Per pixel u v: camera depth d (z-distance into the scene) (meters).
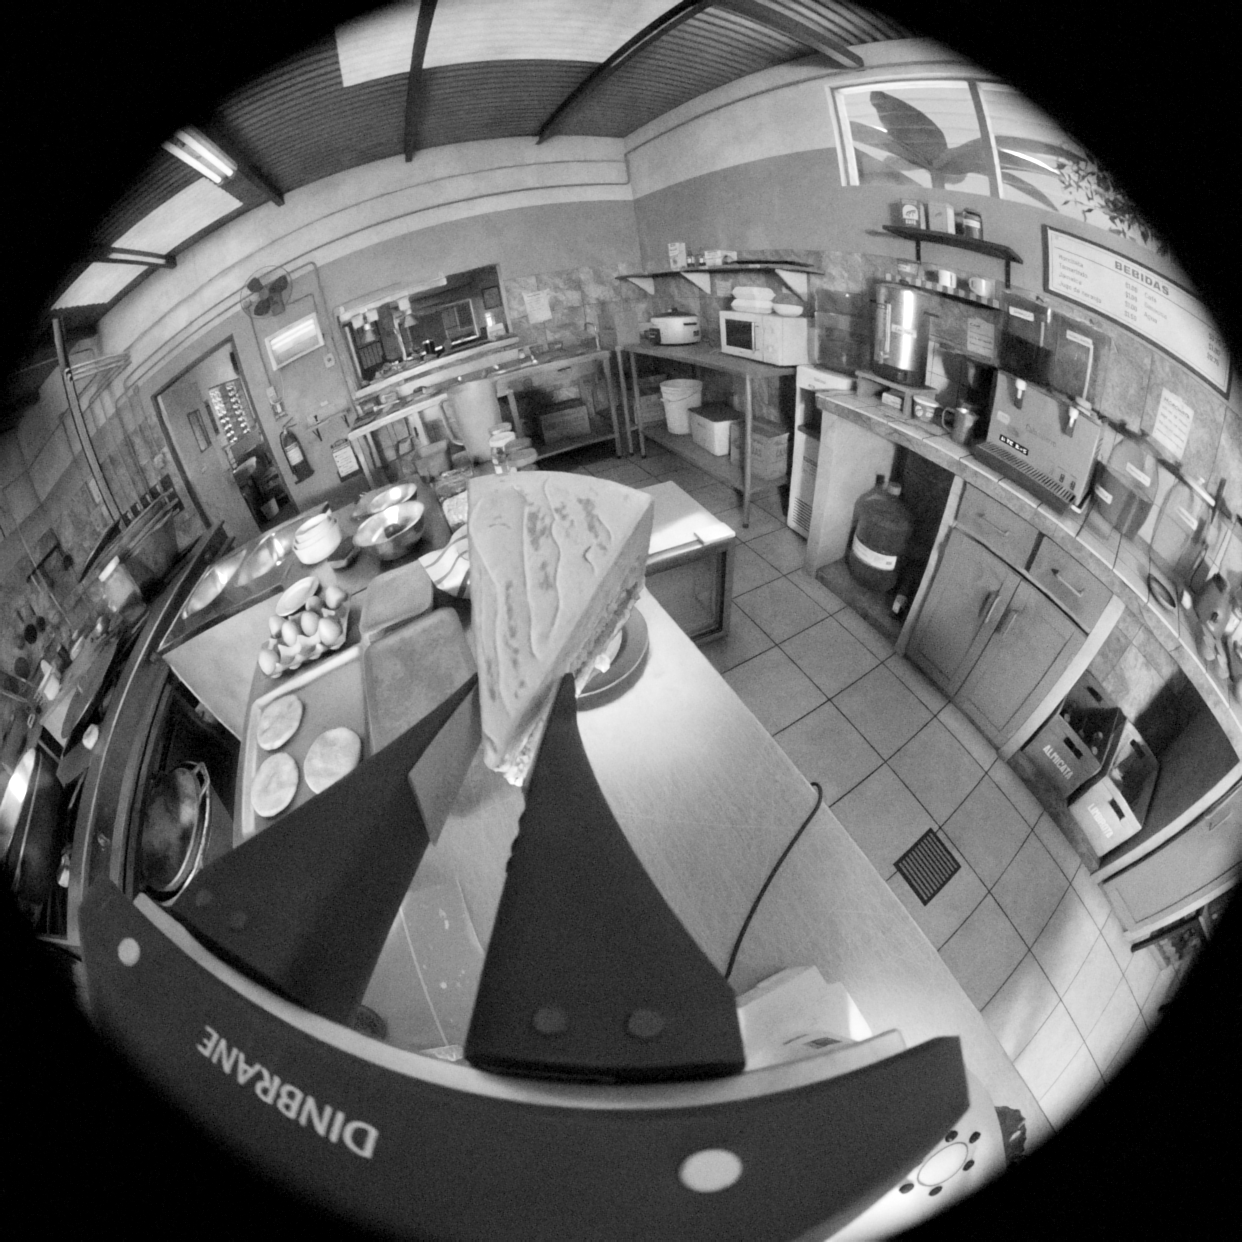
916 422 1.164
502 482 0.156
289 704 0.541
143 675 0.878
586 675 0.202
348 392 2.428
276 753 0.486
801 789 0.398
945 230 0.714
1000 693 1.075
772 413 2.442
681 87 0.932
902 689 1.453
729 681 1.610
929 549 1.776
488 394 1.059
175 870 0.805
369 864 0.064
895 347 1.102
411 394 2.647
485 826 0.408
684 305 2.611
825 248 1.360
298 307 1.797
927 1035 0.174
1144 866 0.370
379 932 0.060
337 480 2.834
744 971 0.278
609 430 3.115
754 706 1.515
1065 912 0.607
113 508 1.143
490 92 0.816
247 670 1.146
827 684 1.533
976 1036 0.147
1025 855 0.842
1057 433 0.682
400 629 0.534
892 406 1.274
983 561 1.013
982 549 1.002
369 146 1.002
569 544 0.147
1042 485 0.733
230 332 1.571
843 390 1.482
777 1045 0.165
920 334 1.015
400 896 0.072
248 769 0.453
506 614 0.137
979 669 1.146
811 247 1.424
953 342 1.108
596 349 2.631
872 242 1.117
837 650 1.641
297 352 1.958
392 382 2.469
